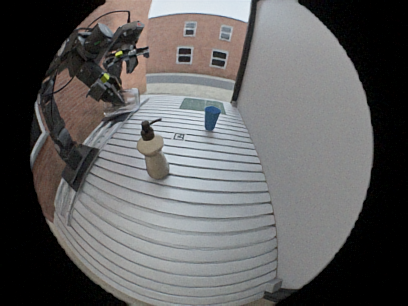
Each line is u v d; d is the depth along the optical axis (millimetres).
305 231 100
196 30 5014
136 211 212
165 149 380
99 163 279
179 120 527
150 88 3760
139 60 2341
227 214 243
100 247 91
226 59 6730
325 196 89
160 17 3691
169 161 345
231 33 4957
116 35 79
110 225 157
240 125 570
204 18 4107
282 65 229
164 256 144
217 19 4107
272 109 329
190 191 283
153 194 257
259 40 327
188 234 205
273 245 163
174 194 269
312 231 81
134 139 395
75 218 100
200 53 6551
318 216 86
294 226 142
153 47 5897
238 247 182
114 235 142
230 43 5680
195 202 261
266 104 369
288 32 120
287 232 154
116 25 645
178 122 515
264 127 384
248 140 481
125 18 674
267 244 170
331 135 97
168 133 446
